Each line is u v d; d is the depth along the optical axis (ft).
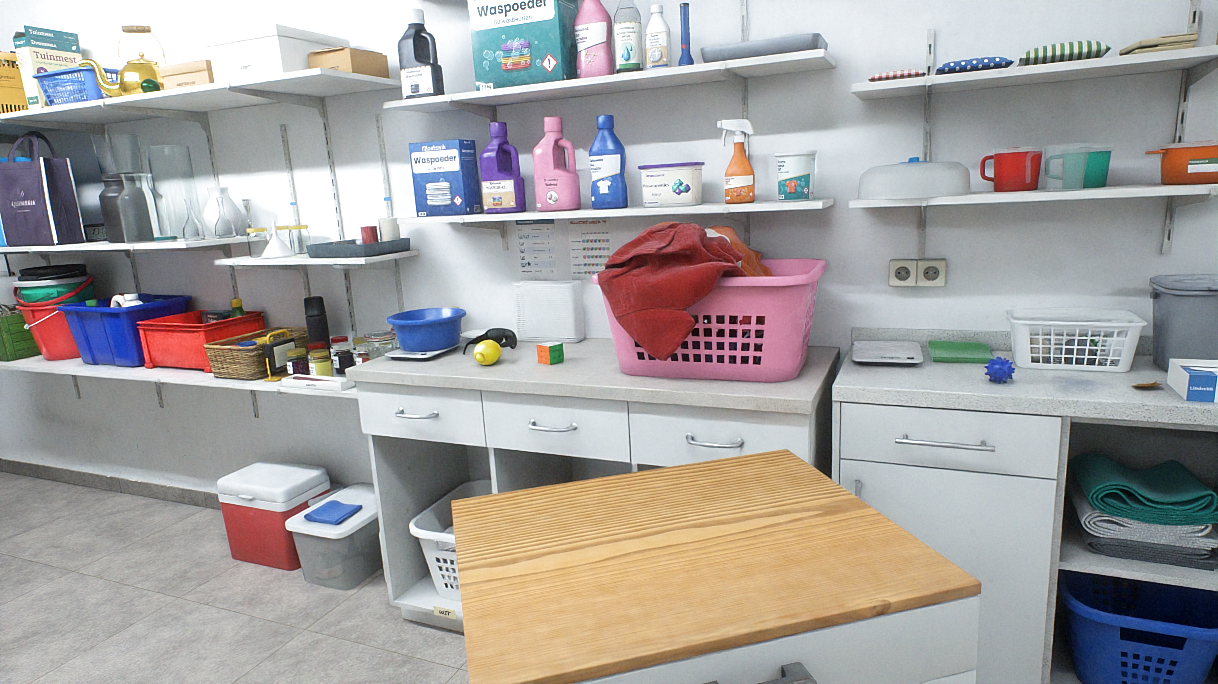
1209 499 5.104
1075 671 5.840
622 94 7.289
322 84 7.756
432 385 6.813
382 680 7.094
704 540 4.172
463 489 8.683
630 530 4.343
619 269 5.940
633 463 6.312
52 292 10.240
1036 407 5.095
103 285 11.211
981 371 5.770
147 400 11.409
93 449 12.271
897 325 6.733
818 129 6.632
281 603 8.554
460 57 7.920
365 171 8.765
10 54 9.718
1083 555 5.436
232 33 7.625
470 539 4.346
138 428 11.658
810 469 5.091
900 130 6.368
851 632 3.457
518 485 7.337
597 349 7.438
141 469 11.866
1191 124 5.576
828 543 4.061
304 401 10.042
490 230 8.251
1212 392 4.769
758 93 6.770
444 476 8.626
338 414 9.840
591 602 3.615
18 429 13.039
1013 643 5.531
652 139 7.268
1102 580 6.325
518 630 3.421
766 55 5.955
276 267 9.077
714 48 6.077
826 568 3.806
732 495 4.743
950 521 5.515
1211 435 5.885
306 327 9.604
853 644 3.474
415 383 6.889
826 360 6.498
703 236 5.864
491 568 3.997
